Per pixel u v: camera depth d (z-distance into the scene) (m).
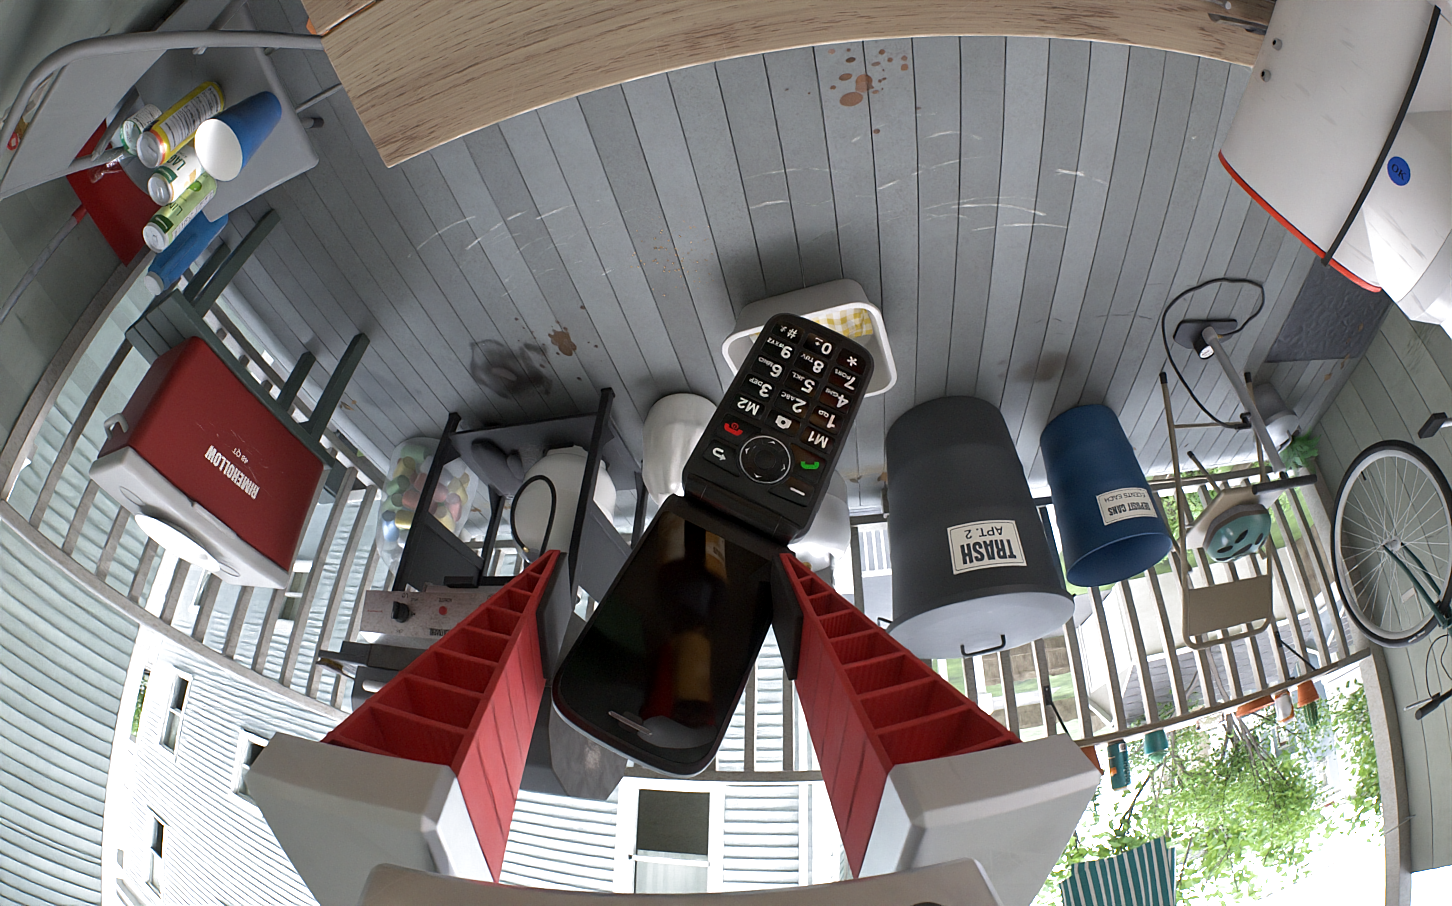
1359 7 0.080
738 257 1.320
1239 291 1.253
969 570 1.341
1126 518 1.428
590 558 1.477
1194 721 1.355
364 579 1.854
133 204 0.775
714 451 0.178
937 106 0.988
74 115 0.234
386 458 2.023
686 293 1.411
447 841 0.054
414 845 0.051
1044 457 1.804
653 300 1.429
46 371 0.629
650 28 0.294
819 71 0.947
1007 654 1.721
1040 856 0.065
